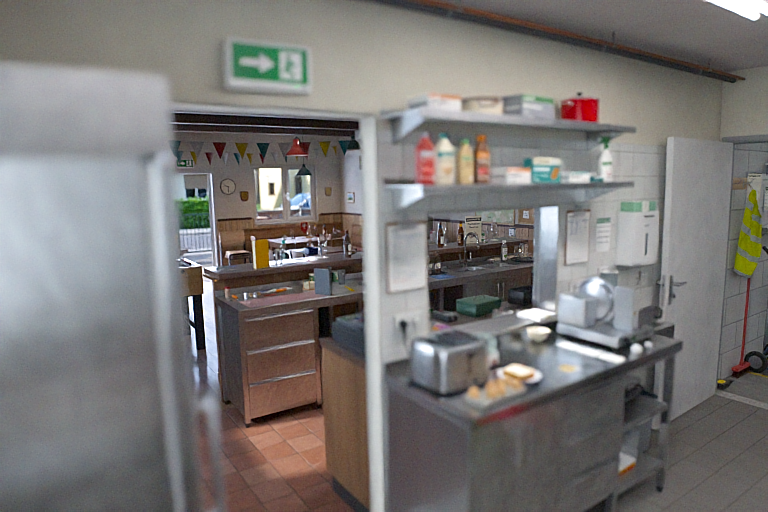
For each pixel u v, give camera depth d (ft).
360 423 8.691
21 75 3.156
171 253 3.786
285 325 12.834
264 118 27.563
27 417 3.373
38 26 5.052
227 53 5.969
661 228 11.898
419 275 8.006
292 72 6.427
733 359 15.011
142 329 3.728
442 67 7.904
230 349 13.231
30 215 3.269
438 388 6.975
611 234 10.804
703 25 8.876
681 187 11.353
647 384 12.319
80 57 5.292
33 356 3.360
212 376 16.075
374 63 7.243
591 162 10.174
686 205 11.579
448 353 6.922
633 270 11.420
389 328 7.882
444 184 7.321
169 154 3.705
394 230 7.657
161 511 3.935
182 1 5.779
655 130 11.340
